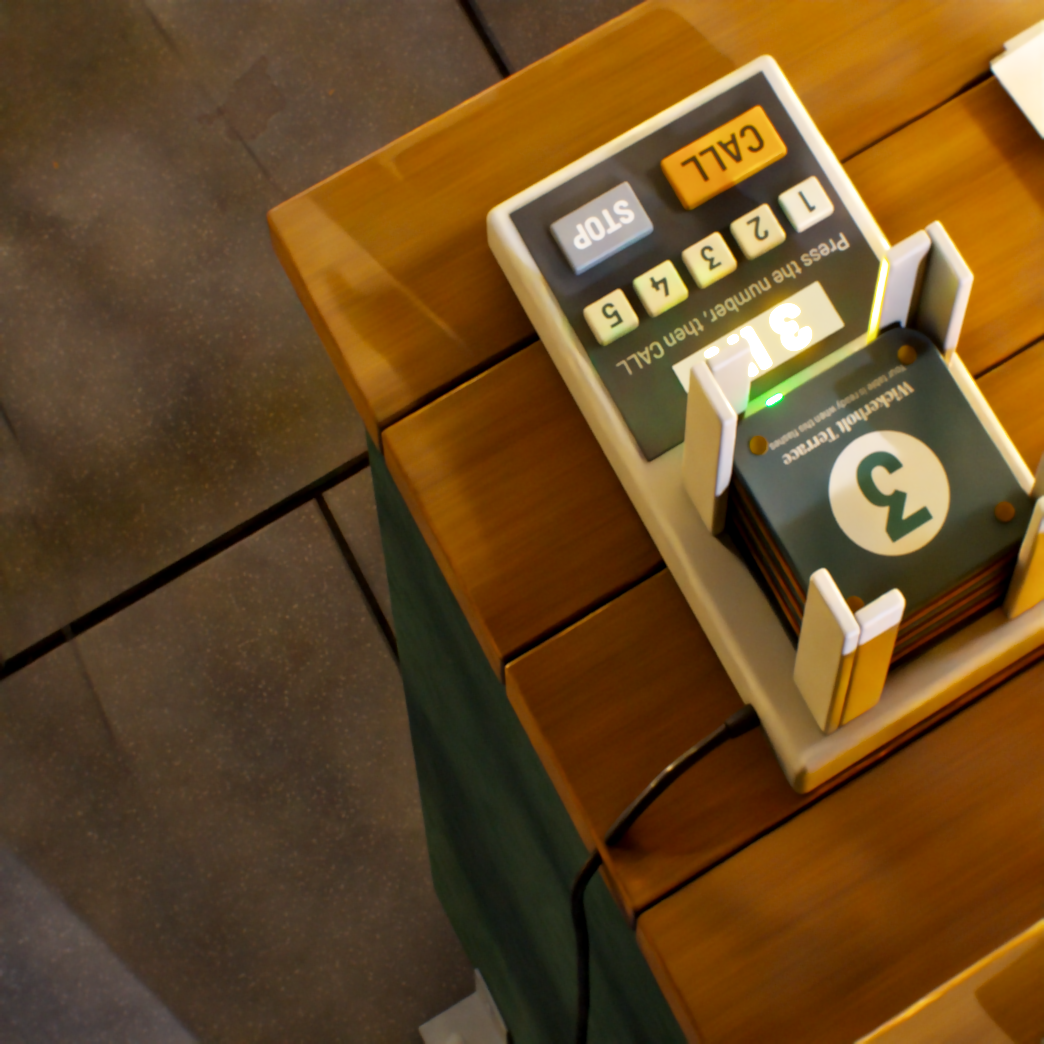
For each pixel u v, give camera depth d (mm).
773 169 1188
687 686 1134
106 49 2366
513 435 1177
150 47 2367
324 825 2107
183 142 2332
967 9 1254
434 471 1171
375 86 2351
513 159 1227
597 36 1250
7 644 2165
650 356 1155
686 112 1200
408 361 1190
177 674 2154
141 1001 2058
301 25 2374
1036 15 1253
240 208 2308
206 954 2071
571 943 1491
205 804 2114
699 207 1182
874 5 1255
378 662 2156
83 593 2180
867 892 1101
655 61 1245
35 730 2138
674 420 1144
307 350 2258
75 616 2173
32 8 2382
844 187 1186
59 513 2206
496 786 1502
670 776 1106
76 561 2191
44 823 2110
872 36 1249
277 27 2373
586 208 1177
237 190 2314
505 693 1332
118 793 2118
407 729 2135
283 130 2335
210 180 2318
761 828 1112
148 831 2107
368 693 2147
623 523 1161
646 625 1144
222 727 2137
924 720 1128
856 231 1177
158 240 2297
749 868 1105
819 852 1107
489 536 1160
